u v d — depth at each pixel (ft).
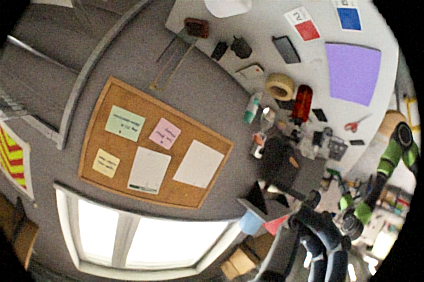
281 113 2.140
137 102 1.384
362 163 3.973
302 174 3.023
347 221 0.431
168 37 1.336
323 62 0.636
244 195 2.946
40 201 0.718
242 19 0.760
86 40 0.811
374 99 0.327
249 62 1.352
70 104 0.890
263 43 0.932
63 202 1.192
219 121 2.038
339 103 0.854
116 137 1.354
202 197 2.230
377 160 2.190
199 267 3.783
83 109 1.086
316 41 0.511
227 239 3.747
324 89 0.902
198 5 0.751
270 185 2.278
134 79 1.321
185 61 1.548
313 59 0.701
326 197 12.116
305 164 3.056
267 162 3.063
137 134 1.471
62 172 1.026
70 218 1.444
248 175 2.779
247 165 2.659
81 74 0.871
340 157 1.709
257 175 2.978
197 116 1.842
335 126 1.234
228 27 0.938
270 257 0.166
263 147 2.462
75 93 0.894
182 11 0.882
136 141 1.485
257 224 2.401
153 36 1.244
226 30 0.993
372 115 0.448
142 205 1.754
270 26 0.685
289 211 3.315
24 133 0.513
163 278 2.746
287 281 4.155
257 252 3.599
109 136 1.307
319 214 0.190
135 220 2.217
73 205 1.456
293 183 3.162
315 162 2.783
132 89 1.298
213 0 0.447
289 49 0.778
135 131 1.451
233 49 1.024
